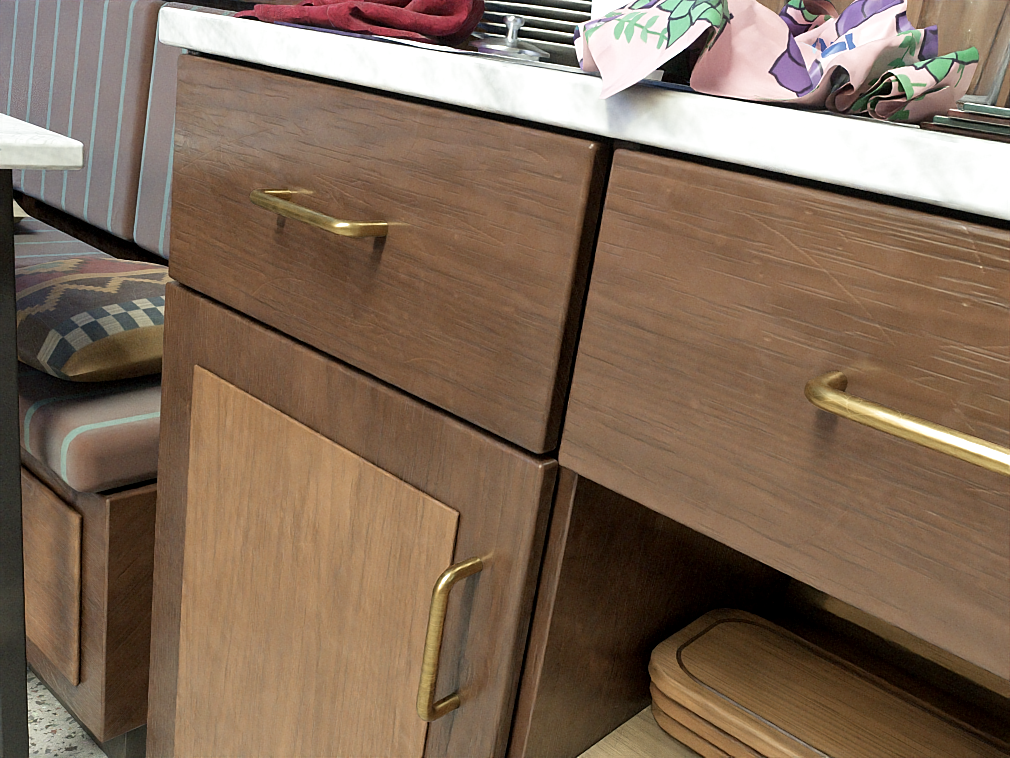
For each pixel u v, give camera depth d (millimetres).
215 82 772
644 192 523
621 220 536
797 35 643
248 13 849
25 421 1040
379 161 658
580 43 596
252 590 834
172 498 912
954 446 399
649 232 525
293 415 765
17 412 946
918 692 893
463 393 636
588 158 545
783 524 496
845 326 460
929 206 852
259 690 849
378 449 702
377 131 656
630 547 697
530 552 621
